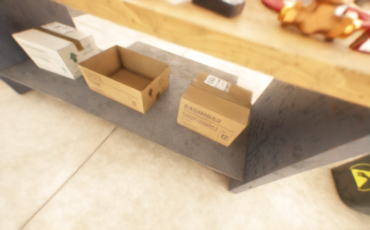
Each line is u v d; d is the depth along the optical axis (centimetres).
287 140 53.3
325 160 39.5
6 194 74.8
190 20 25.7
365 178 87.6
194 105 71.8
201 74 86.6
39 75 99.8
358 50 26.2
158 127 86.8
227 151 83.1
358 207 89.5
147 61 101.4
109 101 94.1
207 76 86.3
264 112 84.8
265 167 60.0
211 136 84.4
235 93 79.8
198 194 86.1
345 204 95.5
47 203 74.3
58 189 78.5
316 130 42.6
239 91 81.5
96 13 31.7
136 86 105.9
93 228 70.5
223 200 86.0
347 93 24.3
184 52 192.3
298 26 28.5
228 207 84.0
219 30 24.7
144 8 26.8
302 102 54.2
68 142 94.8
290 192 94.8
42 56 93.2
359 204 87.9
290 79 25.9
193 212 80.0
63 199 76.0
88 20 210.6
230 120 68.1
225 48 26.3
